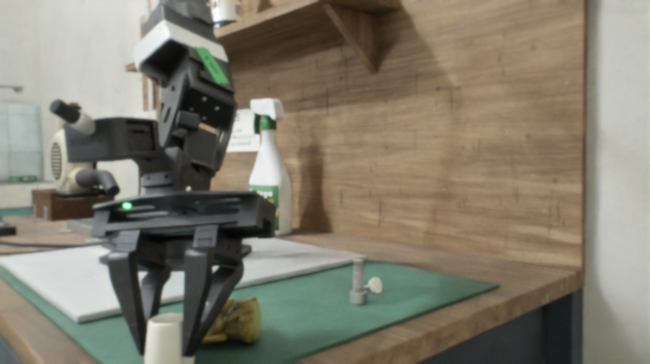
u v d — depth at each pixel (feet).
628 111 2.141
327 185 3.485
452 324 1.587
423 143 2.865
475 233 2.644
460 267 2.351
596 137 2.240
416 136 2.899
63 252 2.662
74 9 7.627
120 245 1.289
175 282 1.974
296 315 1.631
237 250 1.289
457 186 2.712
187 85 1.387
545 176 2.355
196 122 1.340
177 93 1.376
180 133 1.392
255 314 1.381
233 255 1.267
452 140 2.721
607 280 2.234
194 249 1.185
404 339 1.440
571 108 2.254
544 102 2.342
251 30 3.379
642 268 2.130
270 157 3.383
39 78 9.302
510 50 2.453
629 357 2.183
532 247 2.418
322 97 3.481
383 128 3.082
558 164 2.308
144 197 1.251
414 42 2.878
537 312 2.242
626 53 2.136
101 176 4.042
